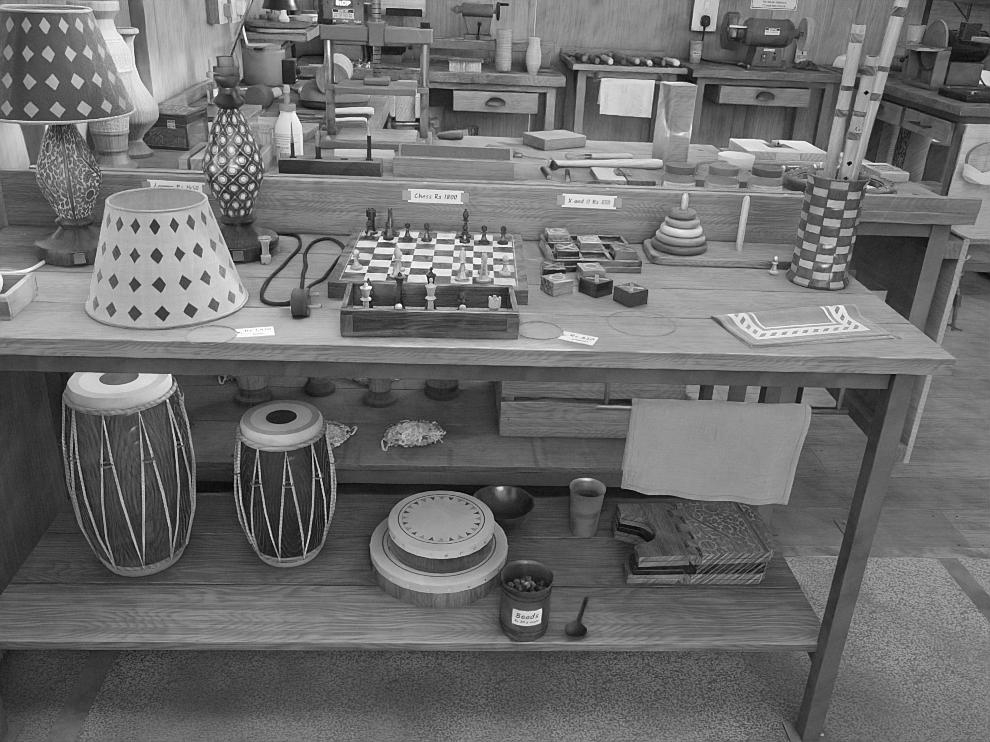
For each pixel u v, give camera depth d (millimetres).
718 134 4807
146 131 1908
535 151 2171
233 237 1464
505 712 1585
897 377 1256
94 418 1420
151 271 1179
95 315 1212
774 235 1663
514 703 1605
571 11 4514
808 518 2193
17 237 1529
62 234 1418
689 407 1304
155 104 1889
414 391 2344
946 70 3825
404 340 1194
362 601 1538
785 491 1369
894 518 2210
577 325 1271
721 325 1294
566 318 1295
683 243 1543
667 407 1301
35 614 1473
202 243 1212
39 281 1338
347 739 1515
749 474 1352
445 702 1600
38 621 1458
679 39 4594
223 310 1239
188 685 1610
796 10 4560
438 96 4660
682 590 1604
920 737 1575
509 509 1804
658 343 1224
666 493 1361
